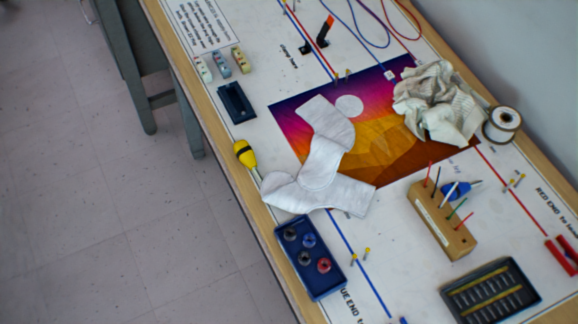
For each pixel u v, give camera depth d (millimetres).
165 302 1759
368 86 1179
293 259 961
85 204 1943
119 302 1756
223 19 1281
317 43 1241
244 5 1308
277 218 1006
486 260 970
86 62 2303
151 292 1776
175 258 1841
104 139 2095
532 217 1018
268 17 1288
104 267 1819
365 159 1078
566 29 960
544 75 1050
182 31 1258
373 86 1180
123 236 1880
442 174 1064
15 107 2168
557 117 1060
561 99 1033
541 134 1119
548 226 1008
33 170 2014
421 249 979
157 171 2023
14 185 1979
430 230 995
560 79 1016
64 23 2423
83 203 1945
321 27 1274
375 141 1102
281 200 997
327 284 937
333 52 1232
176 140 2099
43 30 2397
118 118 2150
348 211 1011
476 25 1177
